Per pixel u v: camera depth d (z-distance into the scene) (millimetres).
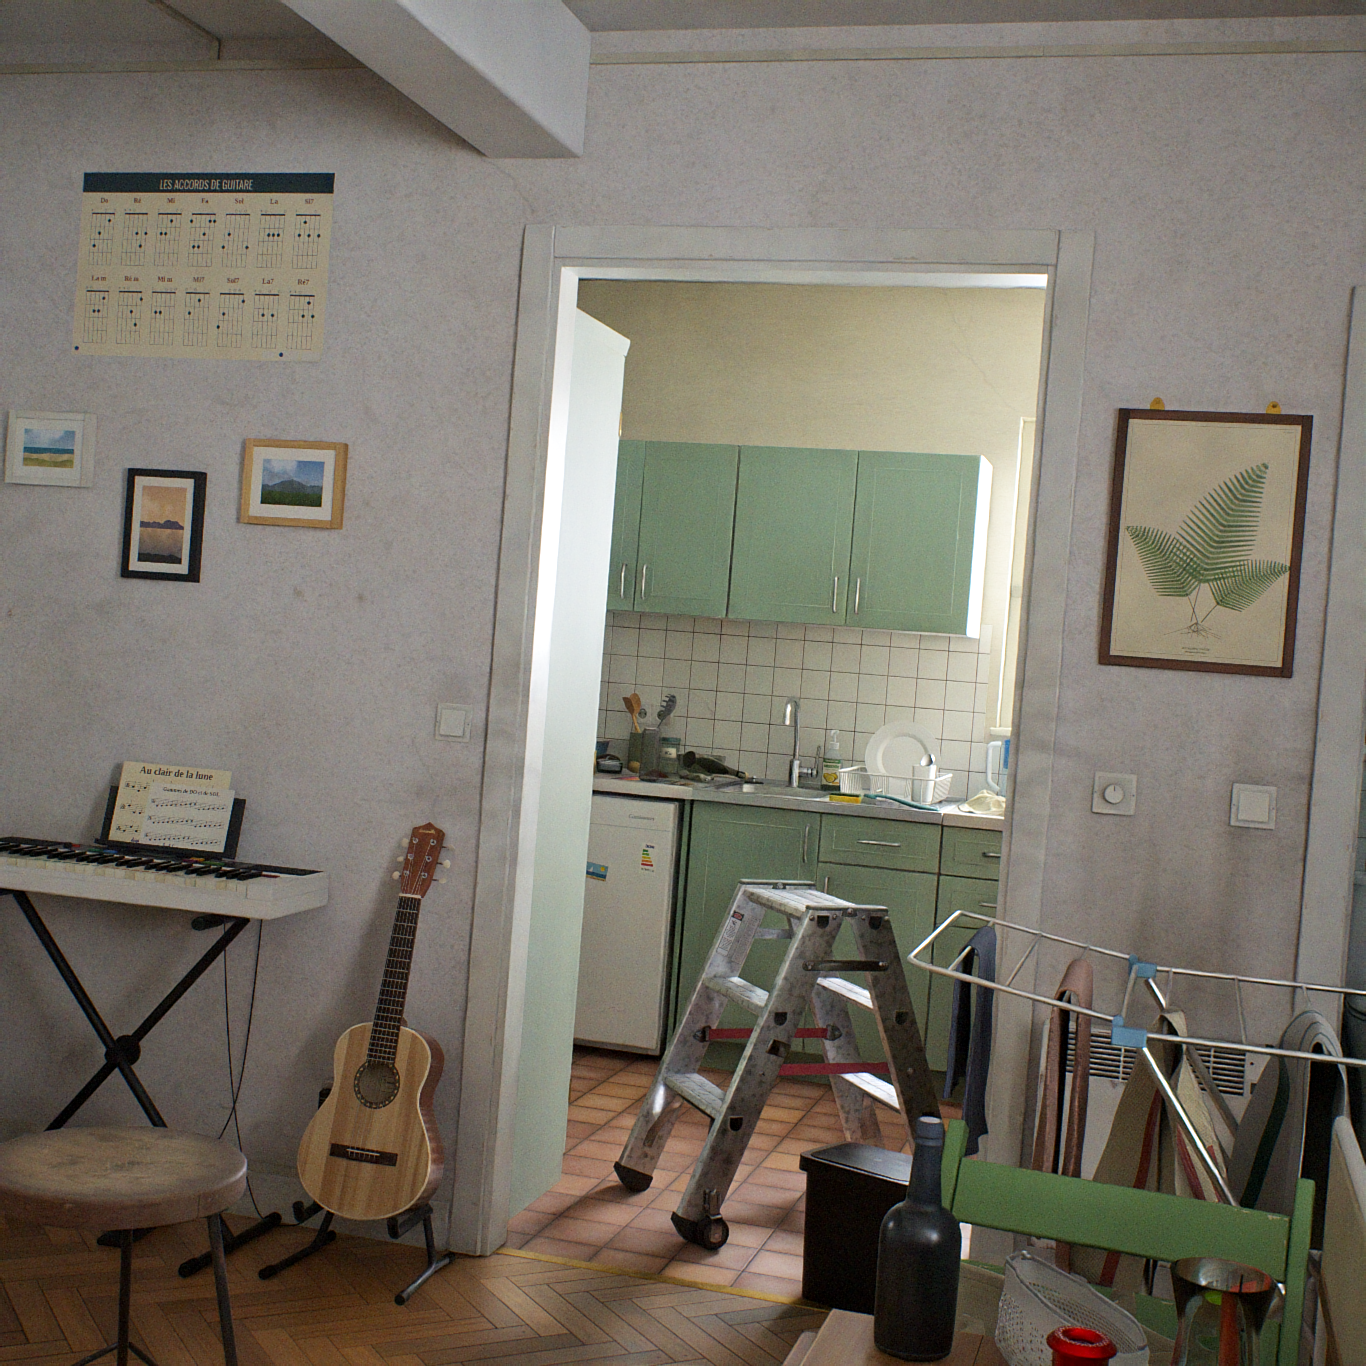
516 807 3865
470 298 3903
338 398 3988
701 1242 4020
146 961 4114
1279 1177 2307
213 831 3974
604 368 4308
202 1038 4074
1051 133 3566
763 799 5671
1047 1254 3559
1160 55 3509
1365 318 3390
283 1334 3376
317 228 4000
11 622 4216
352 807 3975
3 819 4220
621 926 5800
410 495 3940
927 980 5548
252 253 4040
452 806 3910
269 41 4038
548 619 3931
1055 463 3545
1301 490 3416
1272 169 3452
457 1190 3886
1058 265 3545
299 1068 4008
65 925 4173
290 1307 3511
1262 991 3451
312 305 4002
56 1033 4178
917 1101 4257
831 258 3669
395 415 3950
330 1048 3987
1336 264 3419
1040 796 3551
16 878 3794
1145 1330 1824
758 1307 3704
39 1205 2346
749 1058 4091
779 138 3716
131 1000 4124
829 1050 4605
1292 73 3442
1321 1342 1551
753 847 5700
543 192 3858
